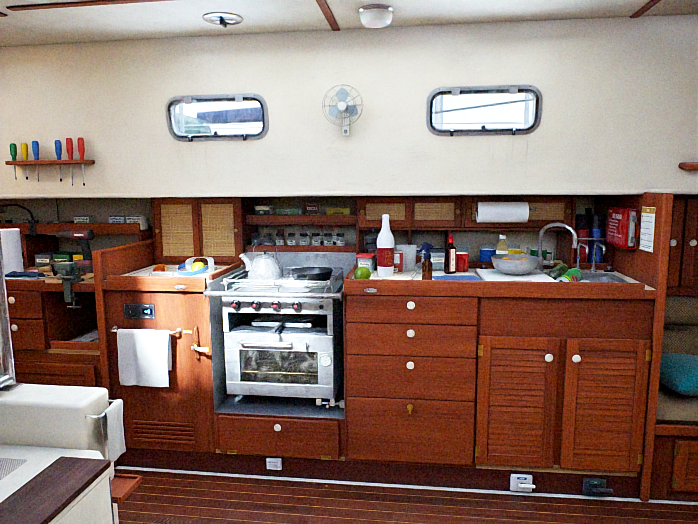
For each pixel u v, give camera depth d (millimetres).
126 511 2187
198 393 2433
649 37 2046
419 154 2306
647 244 2197
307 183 2412
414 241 2975
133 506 2222
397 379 2282
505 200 2609
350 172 2370
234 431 2417
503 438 2261
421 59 2177
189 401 2444
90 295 2849
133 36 2242
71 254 3108
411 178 2345
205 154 2426
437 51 2159
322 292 2411
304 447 2383
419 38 2152
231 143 2394
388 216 2435
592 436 2211
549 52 2108
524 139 2230
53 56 2364
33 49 2364
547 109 2180
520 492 2298
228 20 2020
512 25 2093
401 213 2690
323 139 2336
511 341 2195
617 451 2209
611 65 2096
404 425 2307
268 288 2511
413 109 2247
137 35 2228
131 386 2472
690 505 2185
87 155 2500
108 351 2462
